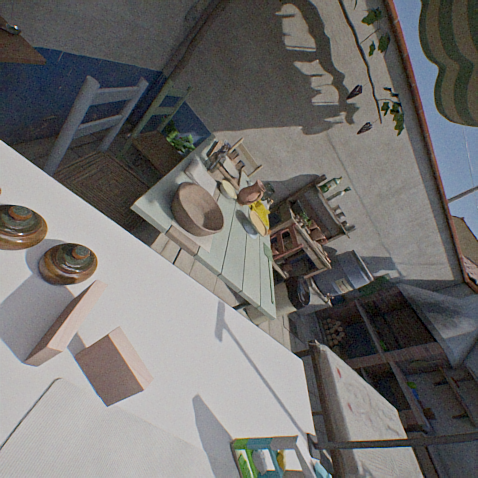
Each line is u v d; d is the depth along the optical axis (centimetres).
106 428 32.8
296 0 147.3
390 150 203.9
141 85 81.0
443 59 134.7
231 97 185.4
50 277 34.3
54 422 28.9
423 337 292.9
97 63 110.1
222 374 55.8
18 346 30.0
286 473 41.3
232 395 55.1
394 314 334.1
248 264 98.8
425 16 127.8
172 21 132.8
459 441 51.8
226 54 167.9
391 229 260.6
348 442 65.4
